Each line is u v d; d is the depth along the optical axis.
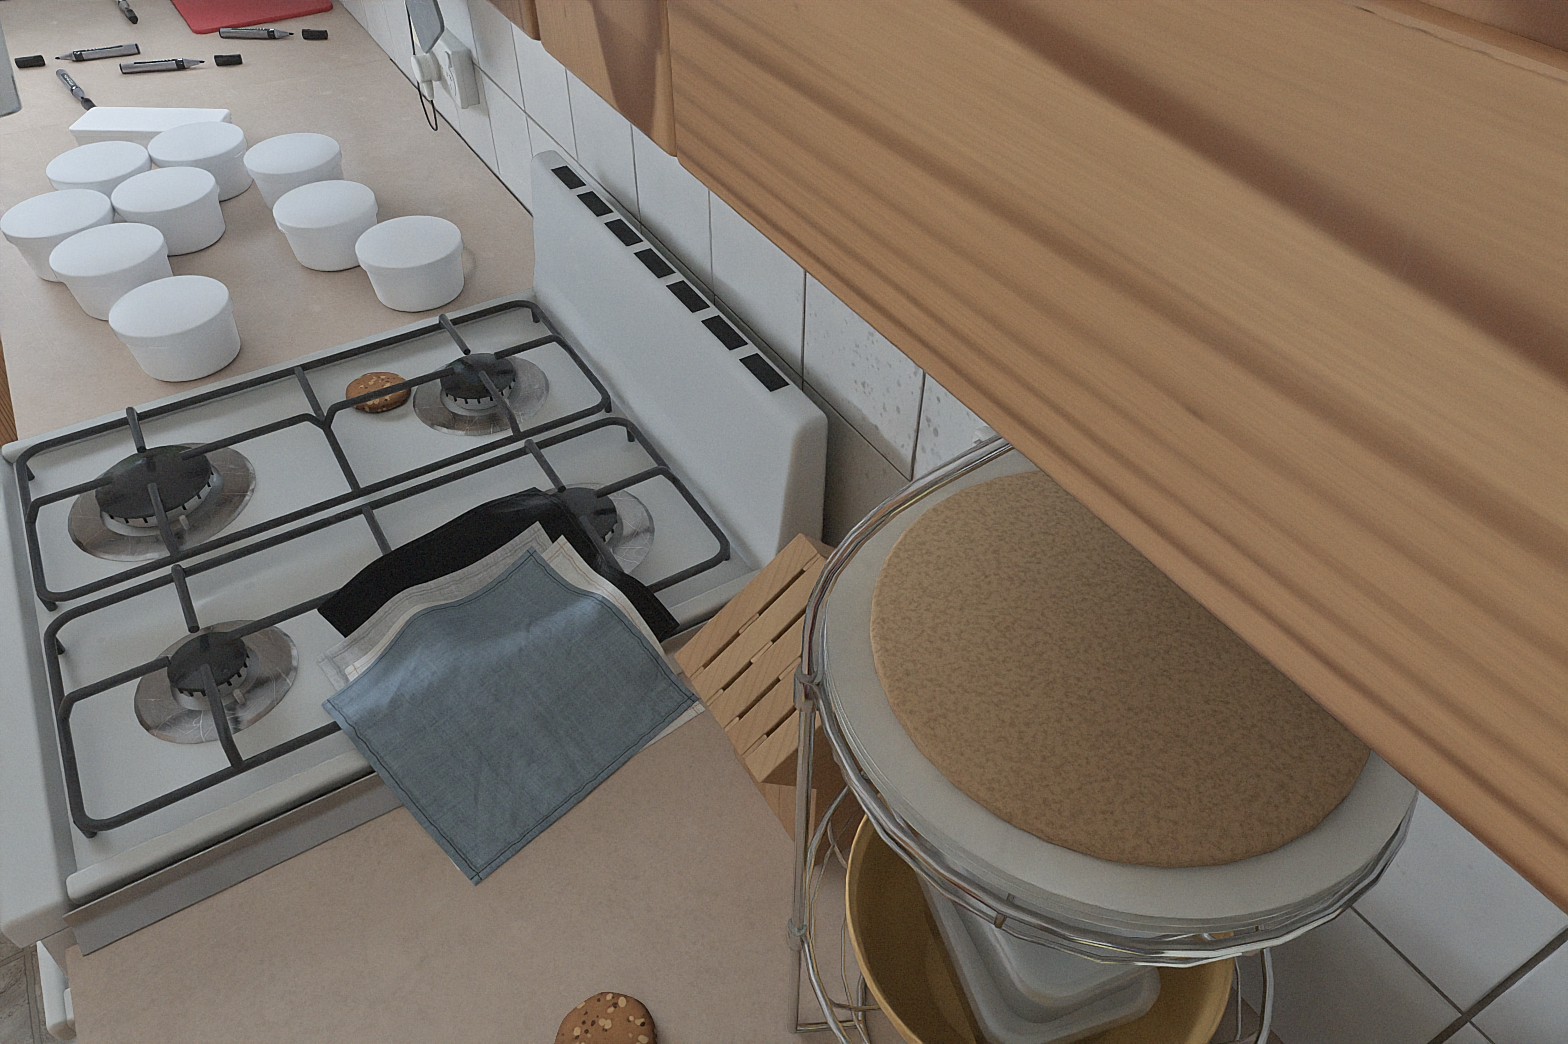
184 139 1.405
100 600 0.866
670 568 0.932
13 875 0.708
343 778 0.770
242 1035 0.666
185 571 0.888
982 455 0.335
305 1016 0.675
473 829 0.766
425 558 0.876
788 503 0.858
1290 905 0.342
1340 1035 0.618
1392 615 0.095
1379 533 0.093
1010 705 0.382
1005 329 0.127
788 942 0.573
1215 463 0.106
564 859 0.753
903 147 0.131
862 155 0.139
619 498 0.990
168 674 0.812
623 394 1.079
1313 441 0.095
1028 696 0.385
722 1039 0.668
